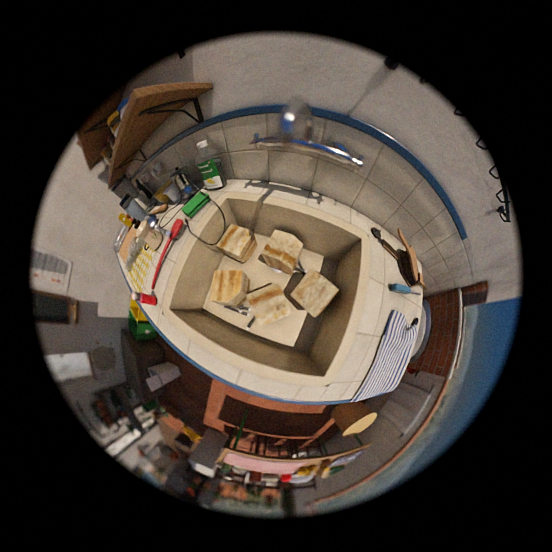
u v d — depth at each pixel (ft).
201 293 1.397
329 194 1.132
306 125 0.326
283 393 0.680
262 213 1.295
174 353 3.119
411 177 0.281
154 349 2.528
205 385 2.820
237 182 1.270
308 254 1.699
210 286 1.571
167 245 0.931
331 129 0.350
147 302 0.711
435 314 0.915
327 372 0.715
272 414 2.479
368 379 0.621
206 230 1.113
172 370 2.463
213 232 1.244
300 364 0.956
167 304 0.850
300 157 0.790
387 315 0.834
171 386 2.440
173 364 2.925
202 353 0.769
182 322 0.816
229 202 1.235
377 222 1.097
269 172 1.098
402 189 0.472
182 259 0.966
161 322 0.814
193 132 0.387
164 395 2.018
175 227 0.938
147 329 2.626
